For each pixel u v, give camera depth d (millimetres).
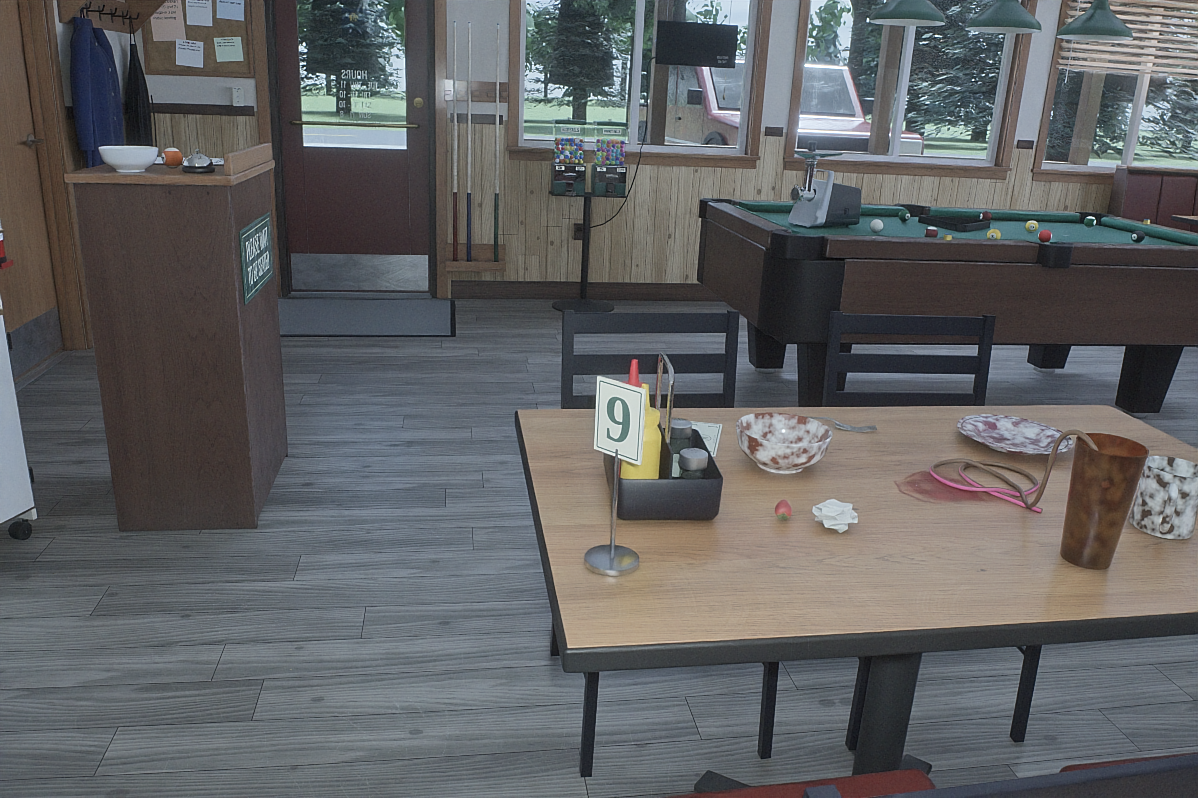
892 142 6168
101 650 2152
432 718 1983
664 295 6153
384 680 2102
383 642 2247
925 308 3586
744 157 5922
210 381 2614
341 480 3152
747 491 1349
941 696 2136
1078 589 1110
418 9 5447
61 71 4188
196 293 2529
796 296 3524
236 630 2263
